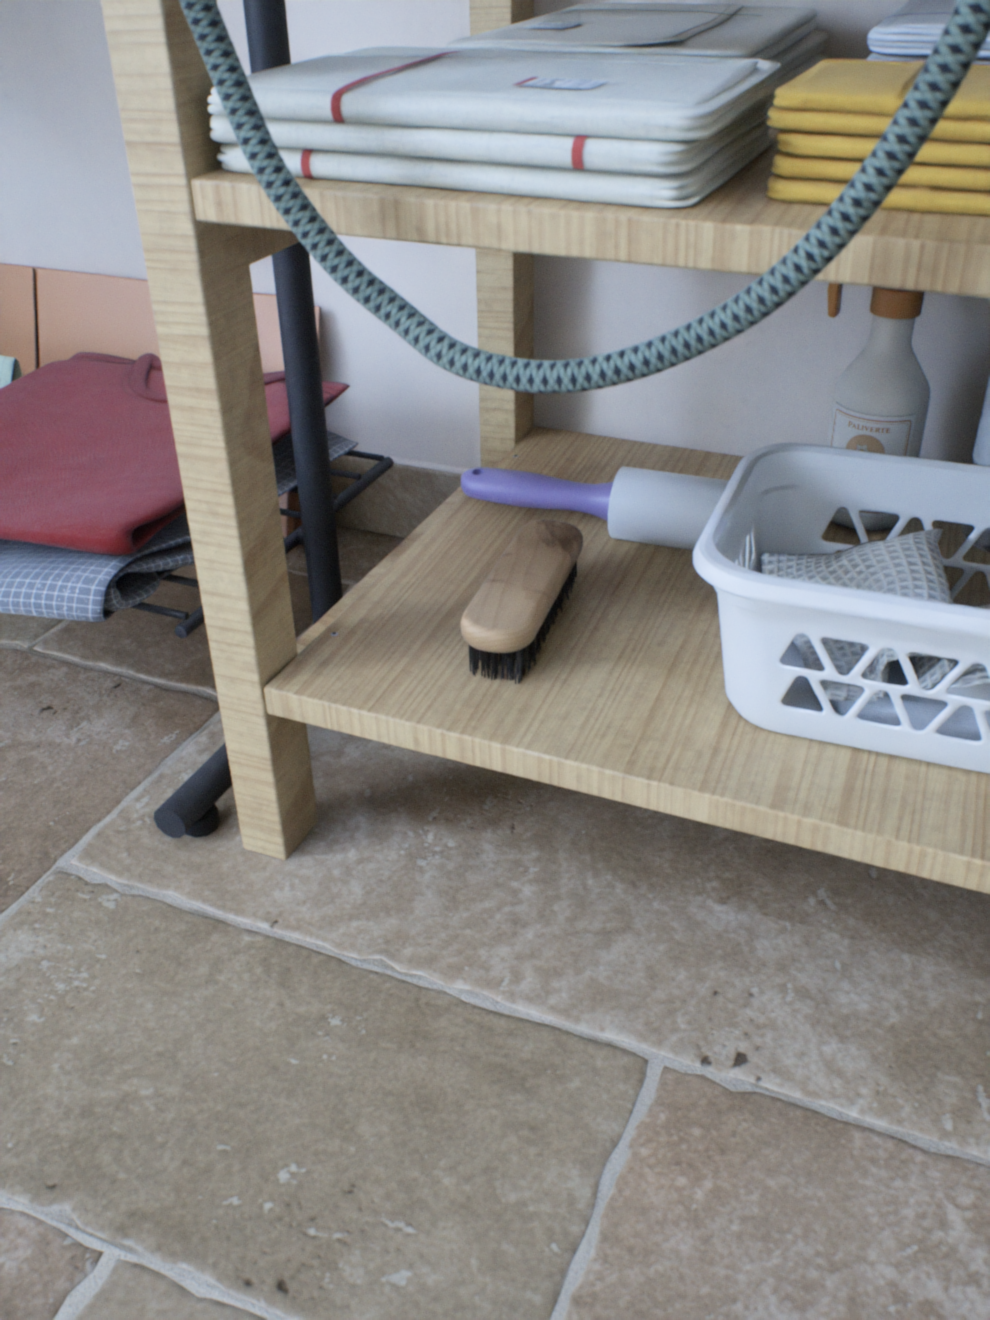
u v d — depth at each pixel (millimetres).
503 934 759
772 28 728
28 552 842
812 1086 662
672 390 1032
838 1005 709
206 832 838
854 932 757
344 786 884
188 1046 690
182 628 812
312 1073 673
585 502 886
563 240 526
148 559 824
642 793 666
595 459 1018
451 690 735
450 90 536
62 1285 574
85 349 1207
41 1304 566
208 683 998
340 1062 679
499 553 881
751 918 768
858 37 847
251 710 754
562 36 695
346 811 860
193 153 583
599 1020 702
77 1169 625
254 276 1135
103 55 1080
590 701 723
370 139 546
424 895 789
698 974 730
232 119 515
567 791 876
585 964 738
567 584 837
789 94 507
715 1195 608
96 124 1119
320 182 571
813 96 504
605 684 738
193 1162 628
